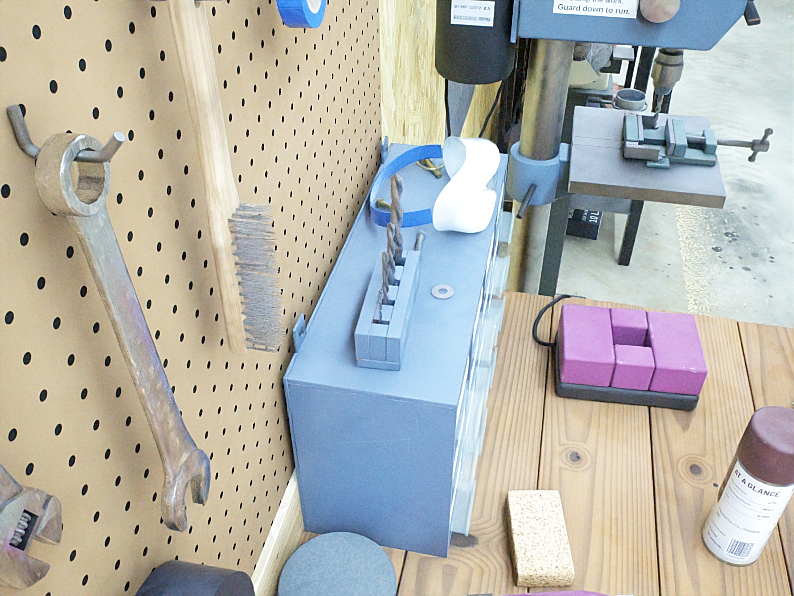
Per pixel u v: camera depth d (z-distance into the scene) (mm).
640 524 897
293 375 732
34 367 362
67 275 378
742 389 1065
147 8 419
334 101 806
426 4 1411
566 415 1029
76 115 368
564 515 907
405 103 1333
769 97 3857
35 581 330
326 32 747
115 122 402
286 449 798
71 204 325
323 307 810
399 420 731
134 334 390
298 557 793
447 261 872
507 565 857
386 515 835
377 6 939
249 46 565
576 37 1240
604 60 1765
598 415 1029
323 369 738
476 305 811
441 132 1842
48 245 360
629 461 969
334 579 774
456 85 1996
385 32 1107
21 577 320
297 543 871
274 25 609
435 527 830
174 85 460
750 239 2893
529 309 1201
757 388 1066
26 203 341
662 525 896
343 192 893
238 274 508
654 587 835
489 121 3337
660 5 1157
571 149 1418
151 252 459
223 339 589
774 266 2761
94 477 428
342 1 788
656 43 1219
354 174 935
